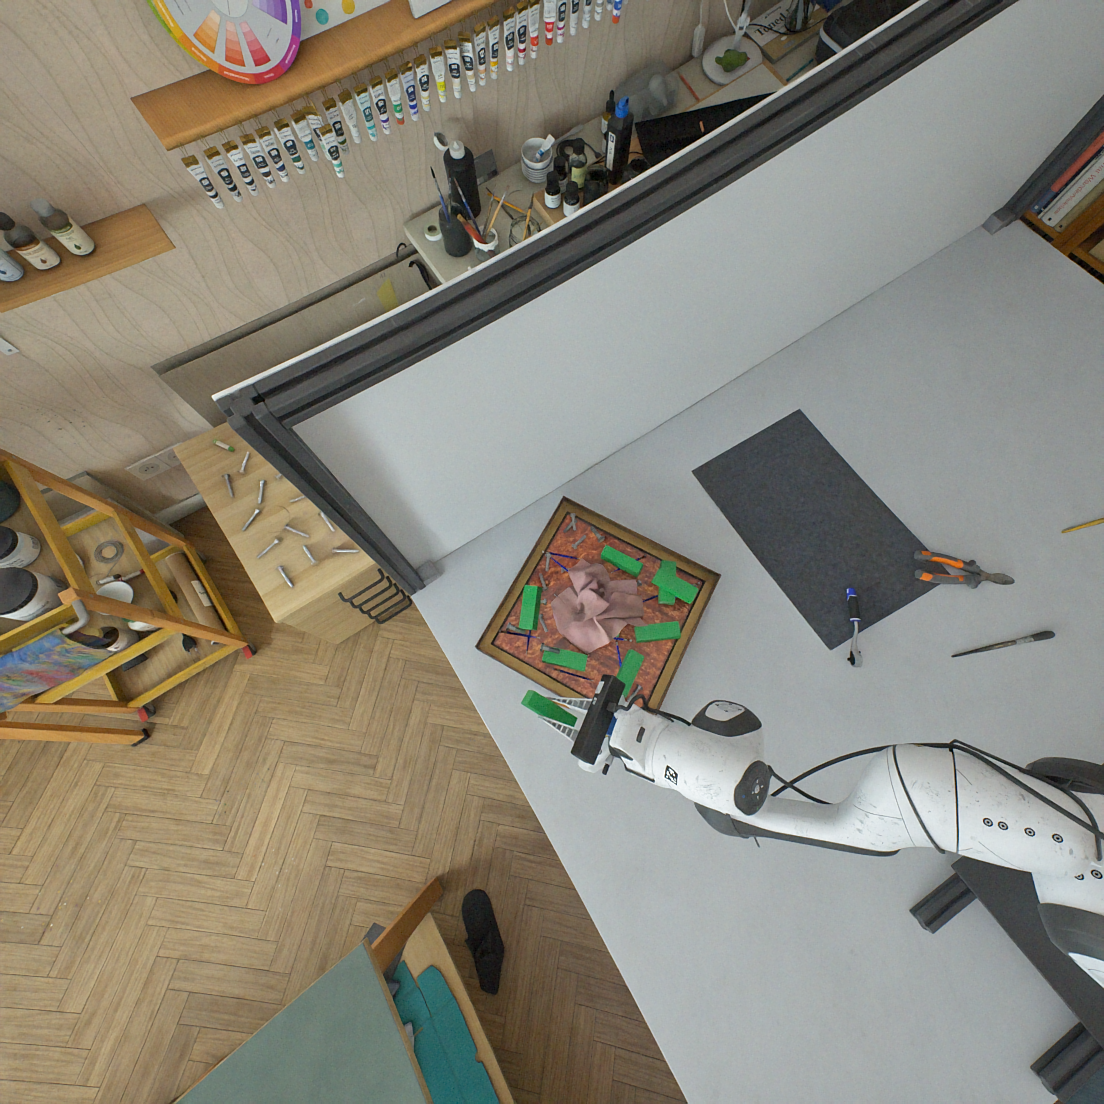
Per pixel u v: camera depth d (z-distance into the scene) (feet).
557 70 5.644
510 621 4.392
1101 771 2.628
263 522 5.613
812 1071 3.682
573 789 4.097
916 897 3.938
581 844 3.997
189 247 4.994
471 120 5.495
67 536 5.935
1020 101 4.024
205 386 5.924
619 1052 5.783
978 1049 3.733
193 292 5.289
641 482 4.829
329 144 4.438
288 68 4.264
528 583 4.485
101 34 3.892
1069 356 5.163
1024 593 4.543
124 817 6.399
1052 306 5.314
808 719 4.248
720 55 6.284
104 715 6.703
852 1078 3.678
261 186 4.926
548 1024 5.837
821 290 4.626
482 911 6.082
